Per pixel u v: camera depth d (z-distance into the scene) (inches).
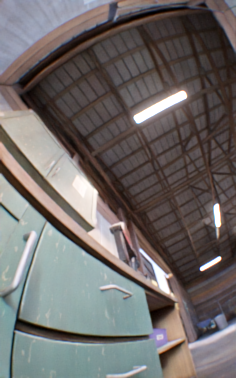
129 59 93.50
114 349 8.69
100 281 14.54
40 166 34.25
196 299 262.85
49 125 99.58
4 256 6.89
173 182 234.19
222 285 249.53
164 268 203.69
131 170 189.23
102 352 7.56
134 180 205.51
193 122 111.22
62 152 51.45
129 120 131.95
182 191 254.71
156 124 148.75
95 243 17.78
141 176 202.46
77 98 109.31
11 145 28.37
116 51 86.15
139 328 14.15
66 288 10.02
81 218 41.73
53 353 4.86
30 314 5.96
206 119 156.79
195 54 90.31
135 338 13.14
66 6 22.85
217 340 62.38
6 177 11.29
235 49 49.40
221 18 34.10
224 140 192.61
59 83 95.01
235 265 268.03
